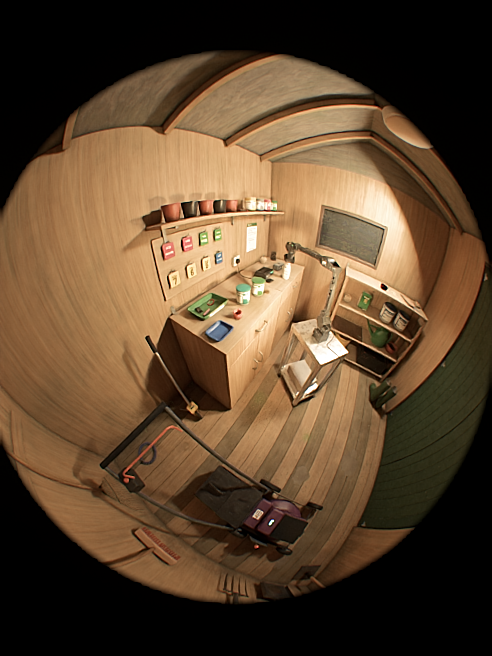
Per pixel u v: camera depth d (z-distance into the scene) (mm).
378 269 1212
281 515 545
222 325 986
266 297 1234
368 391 1417
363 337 1518
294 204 1435
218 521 652
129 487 316
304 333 1155
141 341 943
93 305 587
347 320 1750
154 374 1140
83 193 301
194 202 706
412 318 1073
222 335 922
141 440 1117
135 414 1059
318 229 1451
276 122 469
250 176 1118
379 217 918
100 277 575
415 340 1024
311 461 1002
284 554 312
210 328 944
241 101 295
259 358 1477
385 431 988
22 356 223
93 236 457
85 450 599
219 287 1359
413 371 912
